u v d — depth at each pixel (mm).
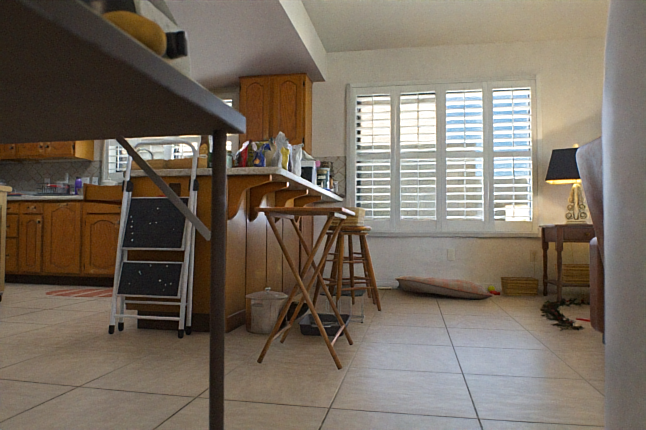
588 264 3968
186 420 1349
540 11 3833
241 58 4155
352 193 4654
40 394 1538
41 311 3133
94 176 5244
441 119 4517
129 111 567
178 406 1457
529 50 4423
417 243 4558
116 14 438
